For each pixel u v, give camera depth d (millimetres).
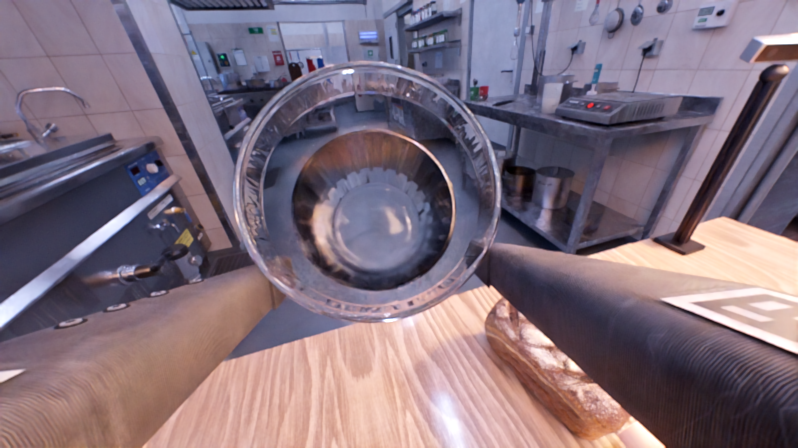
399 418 322
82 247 1003
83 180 1041
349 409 333
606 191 2040
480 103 2170
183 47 1898
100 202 1130
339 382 362
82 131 1524
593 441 292
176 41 1814
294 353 403
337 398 345
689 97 1436
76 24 1330
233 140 2930
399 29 5751
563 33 2108
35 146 1103
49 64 1366
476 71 3337
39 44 1326
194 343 56
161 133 1635
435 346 400
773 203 1405
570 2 2003
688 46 1434
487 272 99
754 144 1276
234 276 81
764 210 1412
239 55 6102
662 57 1549
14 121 1426
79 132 1522
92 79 1438
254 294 81
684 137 1529
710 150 1436
